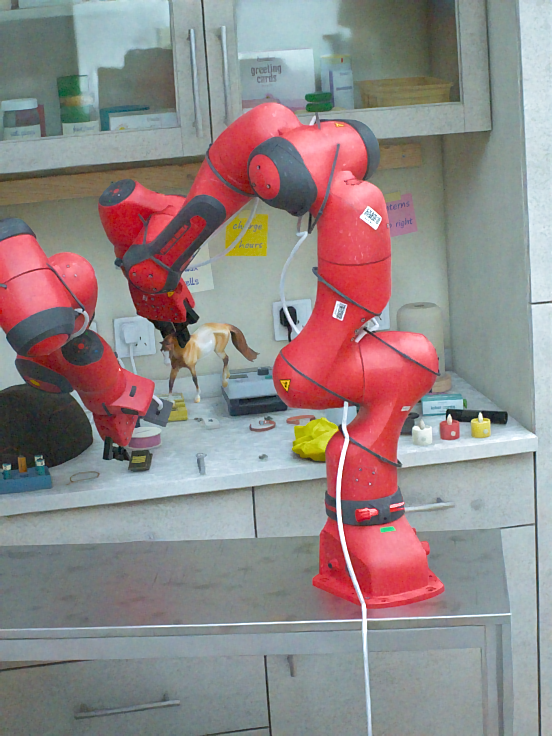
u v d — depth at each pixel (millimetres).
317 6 3661
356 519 2723
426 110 3388
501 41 3308
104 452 3193
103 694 3342
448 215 3802
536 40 3212
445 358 3891
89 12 3255
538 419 3385
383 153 3751
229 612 2703
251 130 2685
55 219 3666
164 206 2946
